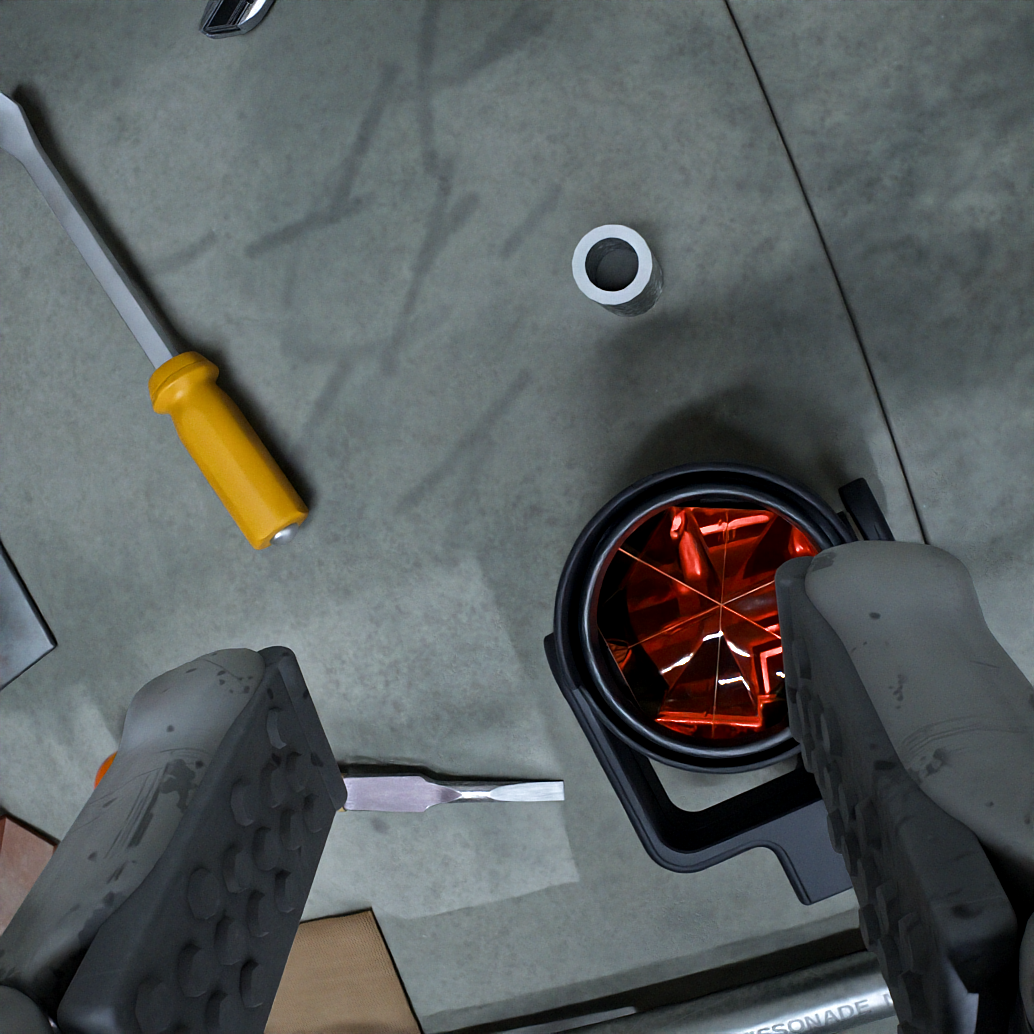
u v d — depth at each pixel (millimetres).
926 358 280
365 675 337
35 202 350
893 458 286
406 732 336
